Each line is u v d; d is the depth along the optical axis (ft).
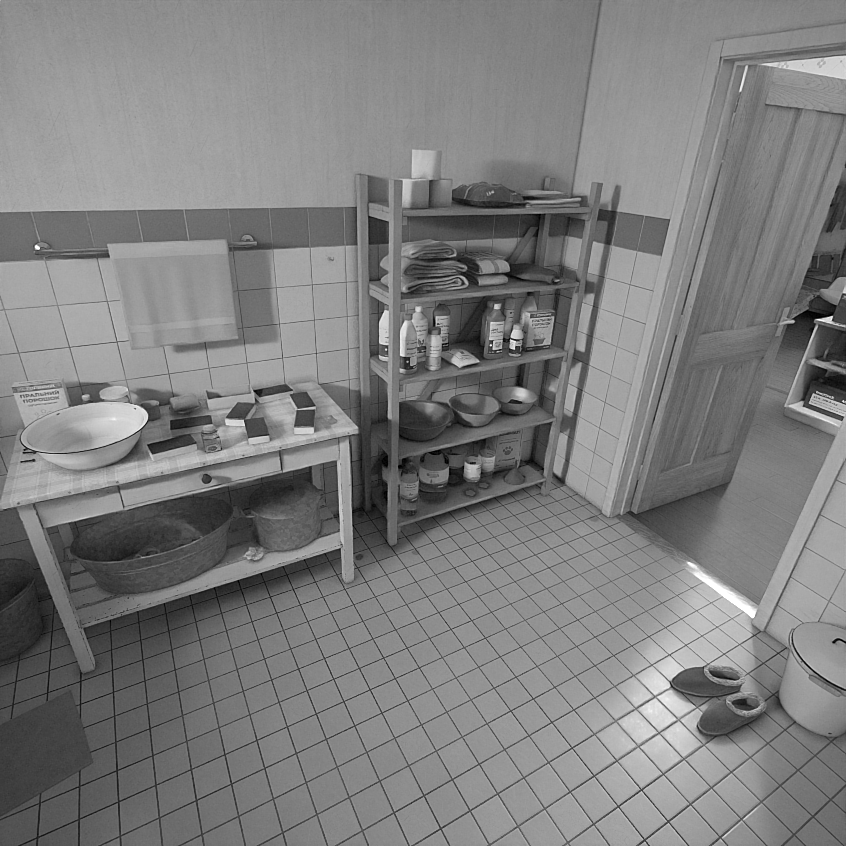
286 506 7.116
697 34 6.460
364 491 9.088
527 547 8.602
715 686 6.240
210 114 5.884
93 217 5.767
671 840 4.961
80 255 5.855
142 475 5.503
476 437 8.417
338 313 7.621
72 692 6.053
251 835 4.871
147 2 5.239
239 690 6.163
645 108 7.261
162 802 5.084
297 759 5.495
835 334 12.939
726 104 6.541
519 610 7.410
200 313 6.446
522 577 7.989
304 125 6.384
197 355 6.919
